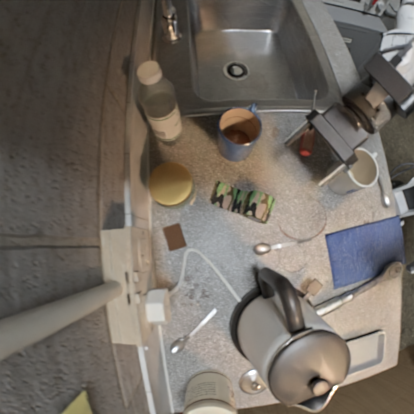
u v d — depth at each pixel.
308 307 0.360
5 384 0.085
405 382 0.896
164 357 0.451
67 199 0.202
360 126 0.345
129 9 0.385
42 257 0.156
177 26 0.517
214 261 0.484
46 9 0.137
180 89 0.538
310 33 0.576
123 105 0.382
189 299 0.473
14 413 0.081
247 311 0.419
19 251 0.130
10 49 0.109
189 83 0.541
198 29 0.751
